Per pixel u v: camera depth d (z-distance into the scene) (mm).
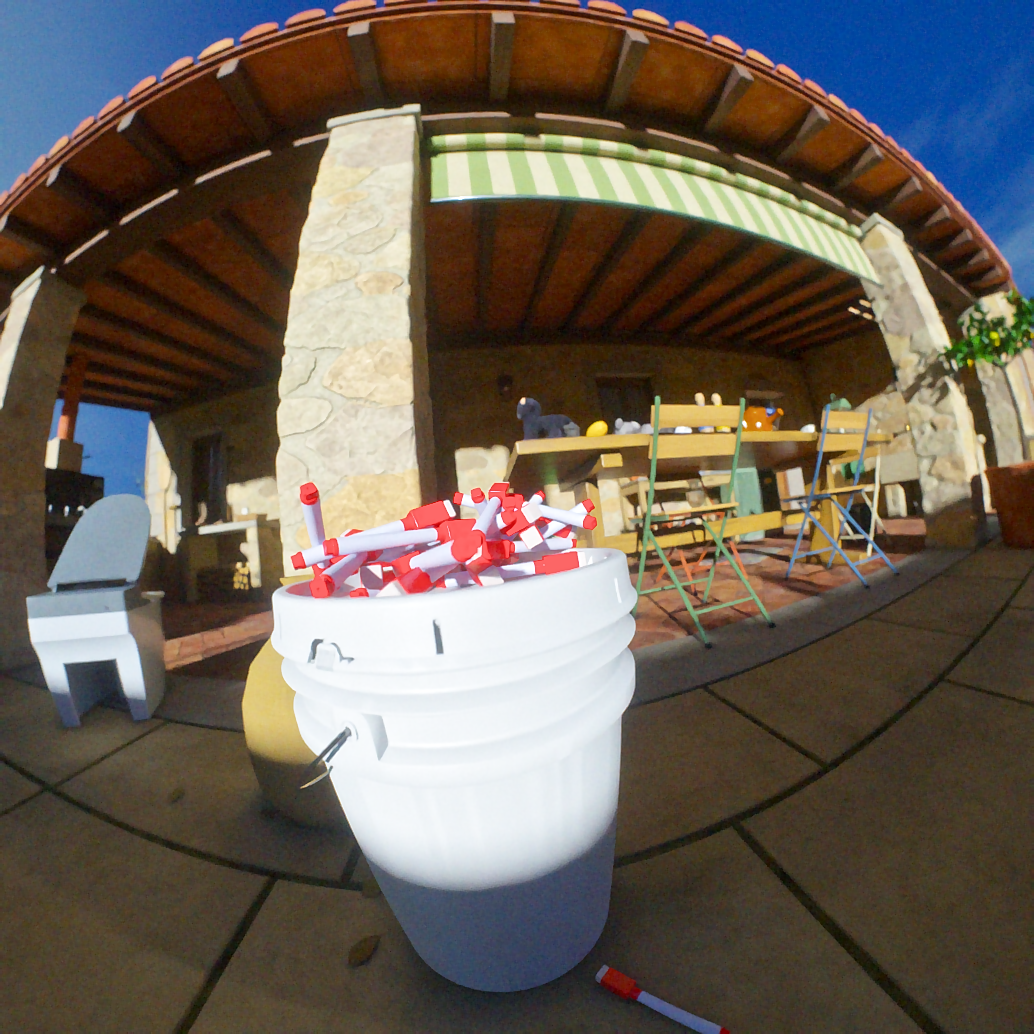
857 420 1170
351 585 353
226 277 1815
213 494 4003
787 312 3059
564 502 3990
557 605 167
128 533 791
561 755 160
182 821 313
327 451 736
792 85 578
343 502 728
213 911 180
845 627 791
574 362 4115
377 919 232
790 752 405
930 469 1194
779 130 858
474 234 2078
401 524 256
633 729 627
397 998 137
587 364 4126
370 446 740
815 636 801
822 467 1616
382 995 137
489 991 149
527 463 1299
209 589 3193
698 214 1085
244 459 3758
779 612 1101
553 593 167
